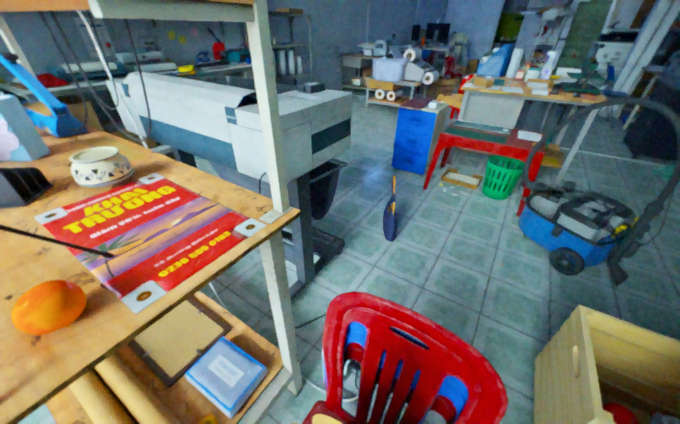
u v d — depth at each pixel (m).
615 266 1.517
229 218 0.575
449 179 2.523
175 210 0.596
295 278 1.552
